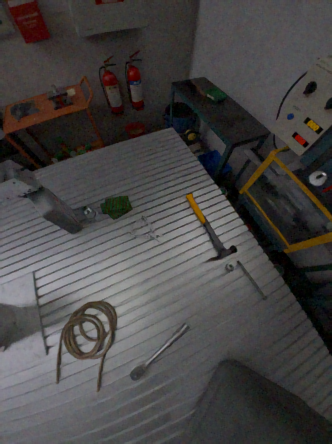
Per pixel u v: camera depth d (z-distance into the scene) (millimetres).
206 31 1211
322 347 482
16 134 1455
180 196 740
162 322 520
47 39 995
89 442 371
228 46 1109
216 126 962
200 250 628
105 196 730
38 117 1097
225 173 1398
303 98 451
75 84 1293
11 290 541
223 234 671
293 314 540
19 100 1238
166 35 1288
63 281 569
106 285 568
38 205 463
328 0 520
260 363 468
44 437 366
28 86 1188
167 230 663
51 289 556
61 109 1136
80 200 720
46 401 412
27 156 1230
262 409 251
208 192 754
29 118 1094
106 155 843
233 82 1230
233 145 910
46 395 420
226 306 543
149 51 1353
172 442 379
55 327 504
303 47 717
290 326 513
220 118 1000
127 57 1328
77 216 686
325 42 624
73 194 733
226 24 1028
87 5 840
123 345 489
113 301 545
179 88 1160
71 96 1217
